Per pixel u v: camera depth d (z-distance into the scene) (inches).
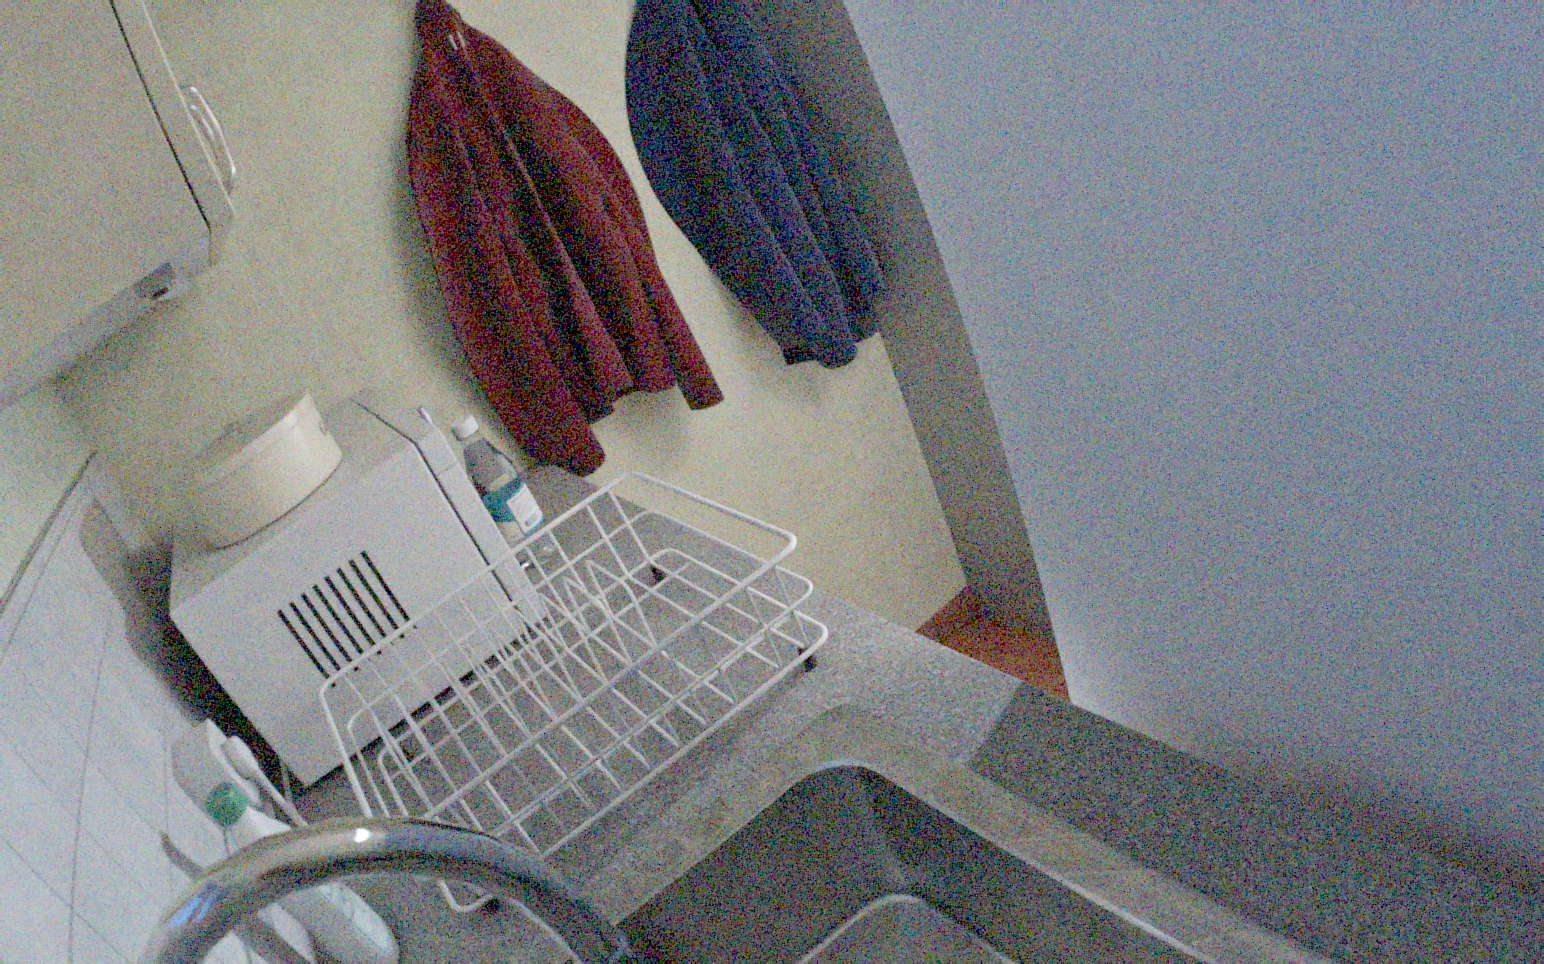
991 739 26.43
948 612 84.53
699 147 59.30
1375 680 18.74
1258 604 21.04
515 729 35.95
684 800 29.16
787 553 30.16
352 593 36.39
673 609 39.22
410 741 37.91
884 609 80.43
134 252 17.59
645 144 59.82
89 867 16.73
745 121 58.35
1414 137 11.63
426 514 37.61
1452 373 13.41
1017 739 26.00
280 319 49.61
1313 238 14.58
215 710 39.10
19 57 14.50
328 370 51.92
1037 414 24.12
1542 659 14.02
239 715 43.27
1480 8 9.14
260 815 24.37
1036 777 24.49
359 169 50.19
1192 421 19.80
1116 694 28.35
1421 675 17.36
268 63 45.30
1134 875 20.23
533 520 46.58
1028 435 24.91
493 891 12.40
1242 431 18.71
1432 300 13.05
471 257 53.58
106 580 33.43
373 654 37.37
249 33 44.09
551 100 54.77
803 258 61.66
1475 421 13.42
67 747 19.89
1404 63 10.96
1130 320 19.65
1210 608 22.63
